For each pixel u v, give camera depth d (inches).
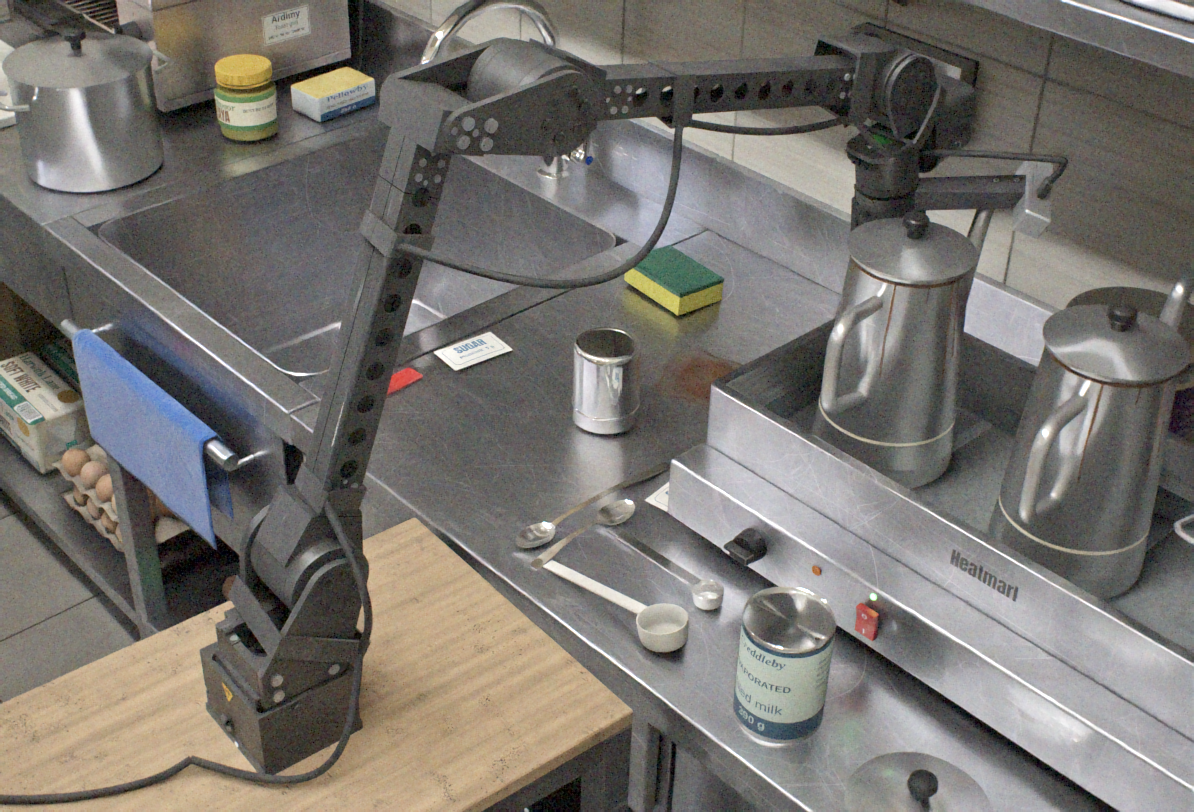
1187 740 46.04
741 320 71.63
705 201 78.46
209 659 48.56
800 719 49.59
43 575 106.90
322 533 46.20
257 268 85.94
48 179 80.60
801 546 53.35
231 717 48.64
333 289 90.27
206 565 98.49
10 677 98.79
